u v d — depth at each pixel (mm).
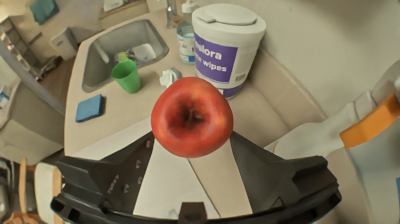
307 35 157
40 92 800
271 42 238
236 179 222
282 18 184
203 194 208
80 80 367
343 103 138
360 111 56
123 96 323
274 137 260
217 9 180
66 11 1429
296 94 216
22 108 519
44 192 464
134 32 595
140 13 1271
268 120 281
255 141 258
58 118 1027
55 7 1171
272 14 198
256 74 303
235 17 164
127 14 1199
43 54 1643
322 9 109
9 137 399
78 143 254
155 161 239
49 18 1228
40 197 431
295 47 191
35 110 689
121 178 66
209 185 219
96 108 283
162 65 376
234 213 190
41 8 936
